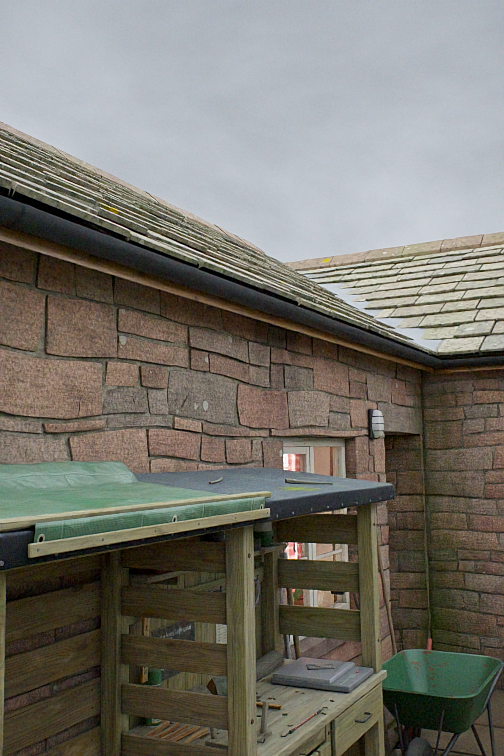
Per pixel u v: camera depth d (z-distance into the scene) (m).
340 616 3.760
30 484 2.314
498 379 6.475
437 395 6.695
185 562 2.716
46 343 2.725
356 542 3.751
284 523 3.930
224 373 3.794
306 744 2.926
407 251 9.138
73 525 1.753
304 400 4.591
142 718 3.012
